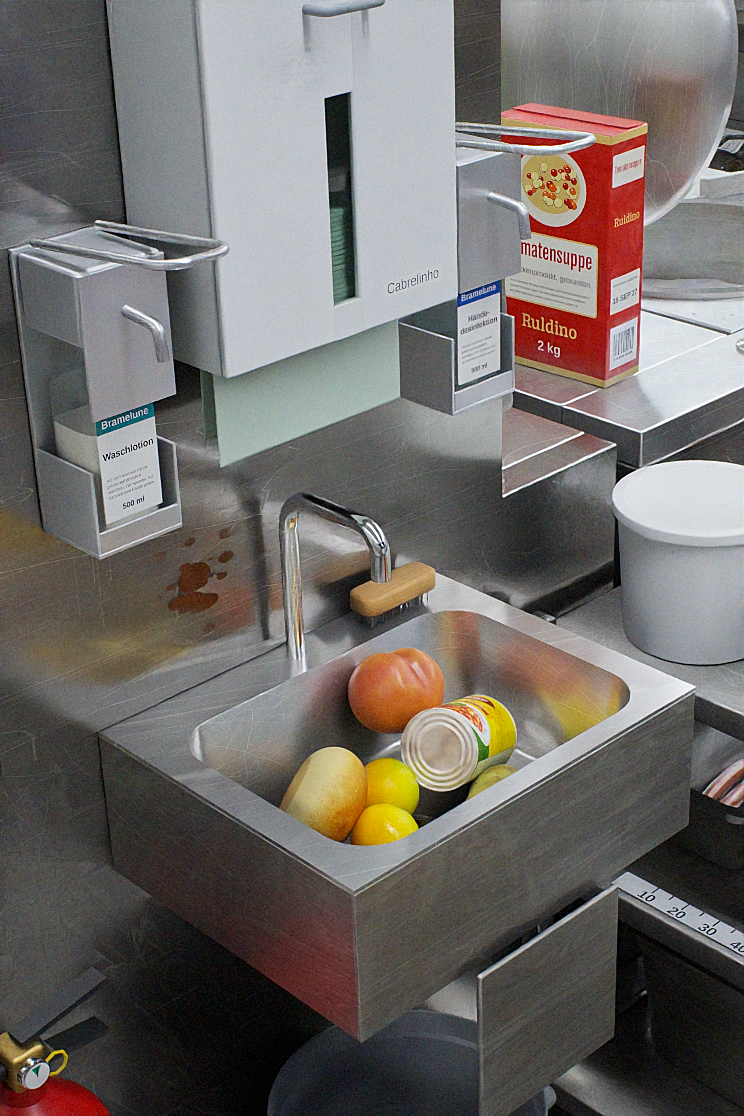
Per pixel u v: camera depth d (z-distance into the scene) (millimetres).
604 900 1665
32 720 1601
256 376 1566
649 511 1918
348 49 1457
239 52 1384
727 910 2061
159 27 1390
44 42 1404
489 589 1988
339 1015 1518
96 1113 1638
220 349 1474
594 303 2174
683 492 1956
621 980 2527
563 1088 2291
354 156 1497
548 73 2361
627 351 2221
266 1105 1996
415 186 1553
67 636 1599
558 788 1590
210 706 1691
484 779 1709
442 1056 2026
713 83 2236
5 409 1482
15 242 1441
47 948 1701
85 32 1426
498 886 1573
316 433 1731
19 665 1572
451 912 1538
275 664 1755
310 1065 1986
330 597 1813
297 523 1703
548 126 2128
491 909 1577
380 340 1656
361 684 1743
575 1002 1684
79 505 1486
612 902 1675
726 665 1943
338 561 1805
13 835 1631
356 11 1420
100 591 1609
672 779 1715
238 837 1541
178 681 1706
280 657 1766
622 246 2150
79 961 1735
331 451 1752
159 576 1651
